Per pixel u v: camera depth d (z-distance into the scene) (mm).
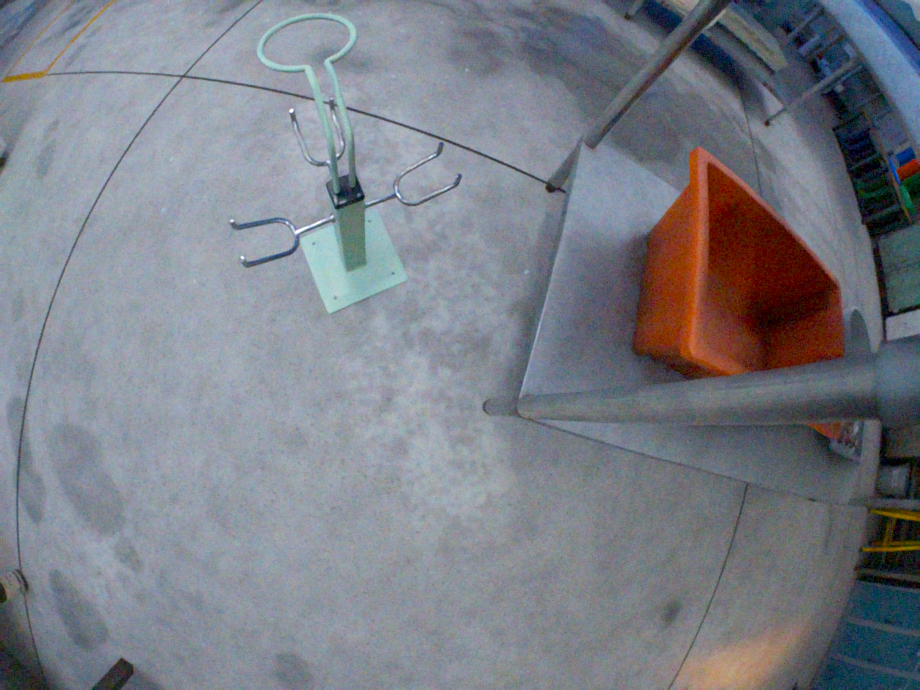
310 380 784
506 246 941
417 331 856
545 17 1179
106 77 713
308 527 729
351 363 811
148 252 721
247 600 656
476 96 1007
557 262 702
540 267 954
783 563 1055
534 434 882
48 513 516
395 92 947
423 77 978
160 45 783
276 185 828
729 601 958
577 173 754
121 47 736
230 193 796
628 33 1309
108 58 717
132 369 675
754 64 1267
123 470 628
